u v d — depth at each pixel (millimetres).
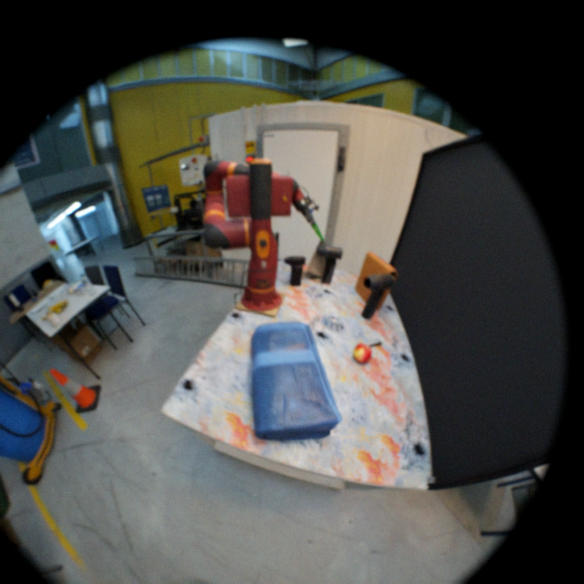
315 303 892
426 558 439
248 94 2824
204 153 4225
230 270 2946
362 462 396
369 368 609
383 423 465
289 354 550
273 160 1406
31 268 1655
